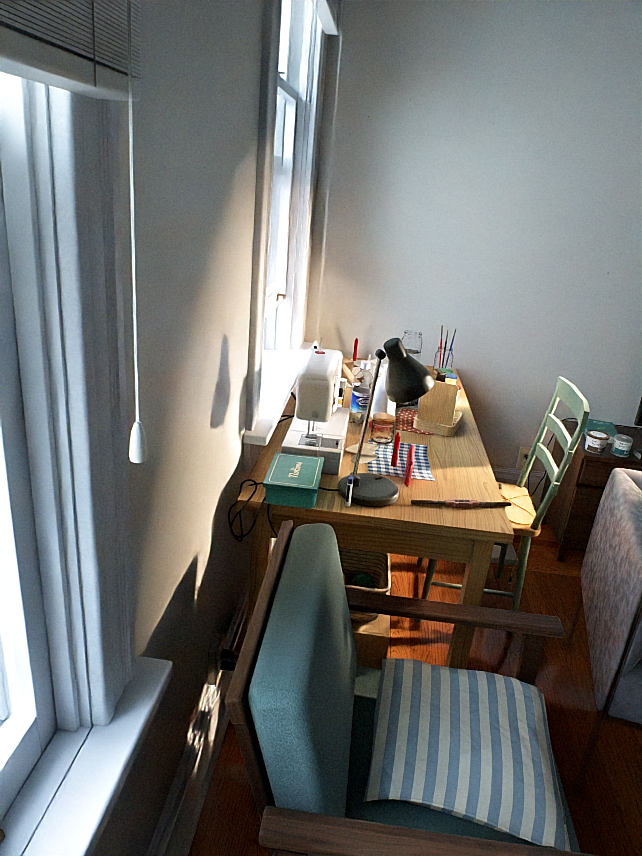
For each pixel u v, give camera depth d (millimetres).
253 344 1648
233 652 1628
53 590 760
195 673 1475
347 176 2703
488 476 1847
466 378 2972
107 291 709
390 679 1375
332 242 2812
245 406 1709
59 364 662
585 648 2280
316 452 1742
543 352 2887
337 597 1322
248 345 1650
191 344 1128
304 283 2567
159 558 1087
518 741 1215
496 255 2754
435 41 2480
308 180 2349
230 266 1350
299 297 2515
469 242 2747
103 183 666
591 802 1687
